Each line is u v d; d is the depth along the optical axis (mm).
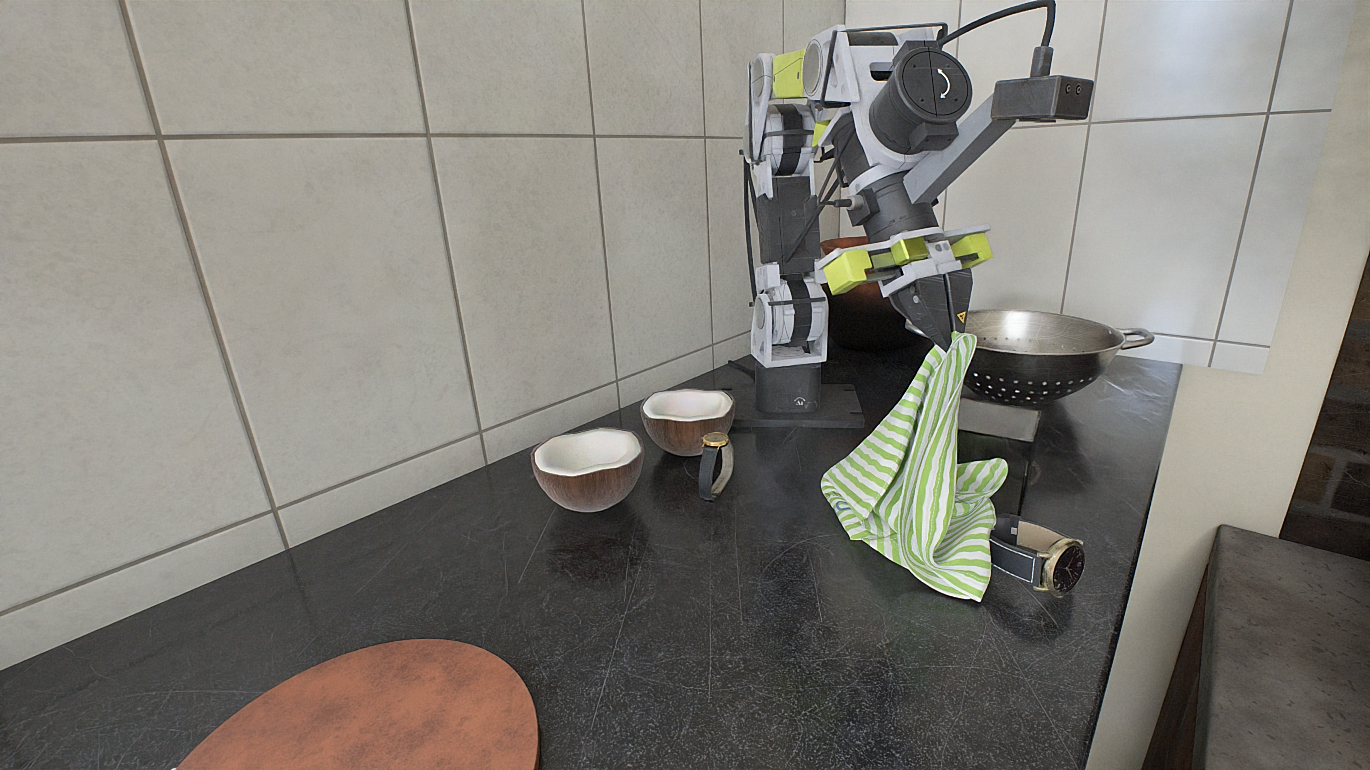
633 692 356
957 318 454
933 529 435
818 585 440
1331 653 633
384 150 516
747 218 737
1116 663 1043
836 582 442
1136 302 871
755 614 414
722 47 814
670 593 440
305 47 457
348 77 484
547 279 671
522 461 660
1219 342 819
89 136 375
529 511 559
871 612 410
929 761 304
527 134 617
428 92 534
